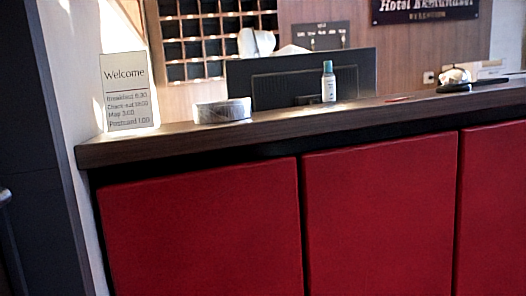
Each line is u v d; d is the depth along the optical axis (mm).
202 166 747
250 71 1082
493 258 979
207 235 751
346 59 1154
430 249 915
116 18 1287
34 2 505
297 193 788
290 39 2982
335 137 814
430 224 899
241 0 2791
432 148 856
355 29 3113
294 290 833
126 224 703
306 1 2954
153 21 2685
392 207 859
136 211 703
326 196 807
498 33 3527
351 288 875
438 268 935
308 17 2985
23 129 499
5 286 514
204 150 683
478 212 933
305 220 809
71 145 616
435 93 907
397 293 915
